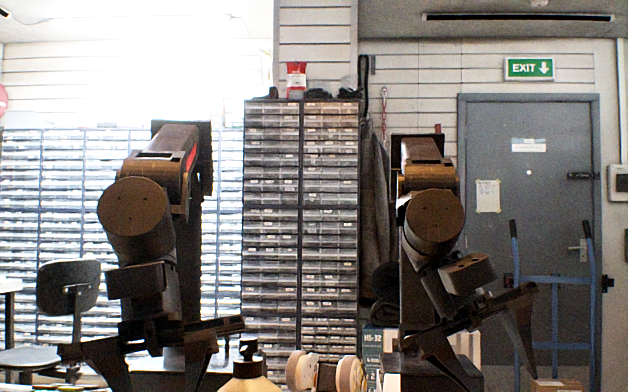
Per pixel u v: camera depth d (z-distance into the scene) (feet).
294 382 2.895
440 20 12.275
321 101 10.032
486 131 13.188
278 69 10.595
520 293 2.207
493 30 12.840
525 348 2.094
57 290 8.285
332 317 9.839
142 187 1.781
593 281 8.809
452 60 13.303
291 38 10.617
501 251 13.038
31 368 8.203
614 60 13.101
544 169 13.076
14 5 11.465
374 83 13.383
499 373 12.903
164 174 2.021
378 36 13.300
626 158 12.897
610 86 13.078
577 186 13.017
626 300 12.827
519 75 13.048
